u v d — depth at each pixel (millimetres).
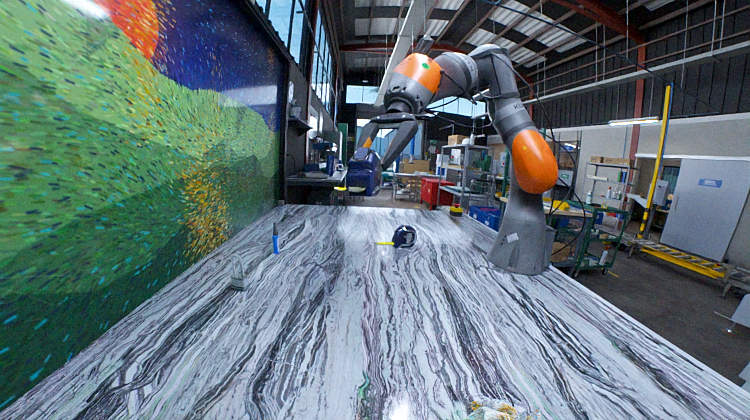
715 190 2319
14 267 169
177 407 227
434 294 600
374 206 5356
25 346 169
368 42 7672
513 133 658
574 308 484
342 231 1098
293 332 436
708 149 2405
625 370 268
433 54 9048
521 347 382
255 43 898
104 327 311
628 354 300
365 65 10139
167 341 341
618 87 4280
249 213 1109
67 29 192
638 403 204
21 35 140
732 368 617
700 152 2555
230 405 255
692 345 860
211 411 238
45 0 151
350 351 398
